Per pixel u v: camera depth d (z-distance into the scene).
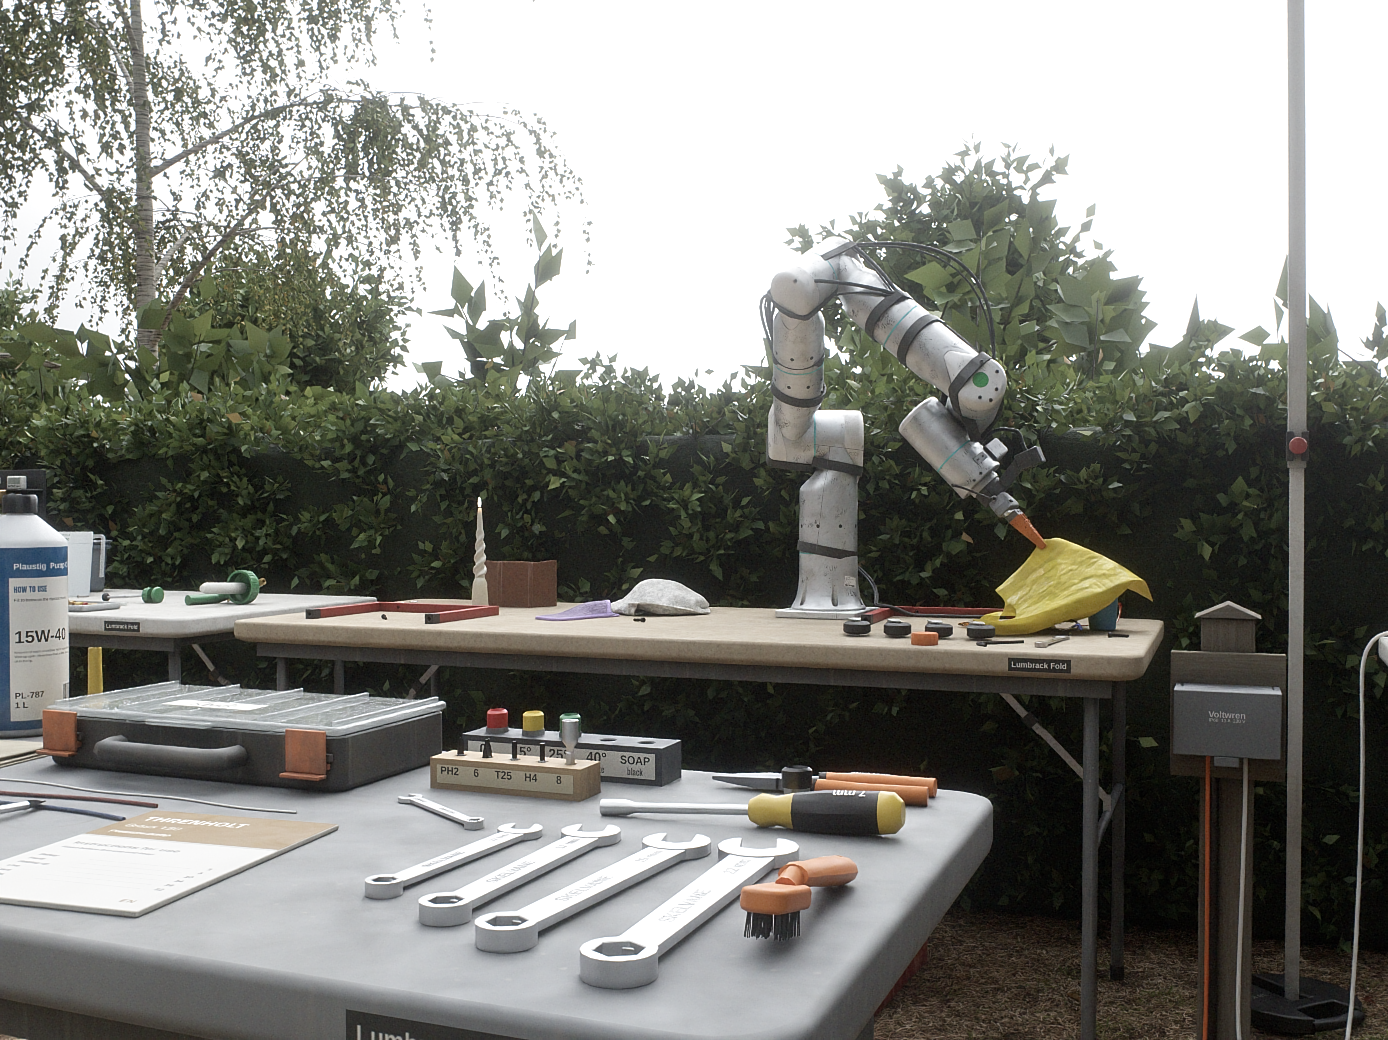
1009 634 2.520
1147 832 3.097
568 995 0.613
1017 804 3.146
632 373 3.428
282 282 16.822
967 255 8.179
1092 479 3.064
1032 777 3.186
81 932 0.699
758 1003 0.603
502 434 3.772
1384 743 2.913
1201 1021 2.418
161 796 1.023
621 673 2.527
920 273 8.216
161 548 4.040
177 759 1.045
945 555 3.214
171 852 0.847
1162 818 3.084
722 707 3.475
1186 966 2.889
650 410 3.776
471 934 0.700
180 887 0.770
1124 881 3.097
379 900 0.760
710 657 2.425
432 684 3.400
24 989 0.697
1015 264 47.834
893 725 3.312
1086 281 8.036
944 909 0.845
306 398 3.899
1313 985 2.653
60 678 1.311
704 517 3.487
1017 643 2.357
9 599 1.276
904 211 47.892
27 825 0.933
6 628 1.276
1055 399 3.201
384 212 11.719
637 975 0.623
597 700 3.605
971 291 8.285
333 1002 0.625
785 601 3.410
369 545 3.791
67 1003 0.687
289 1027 0.635
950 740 3.261
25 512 1.306
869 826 0.897
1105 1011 2.642
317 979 0.634
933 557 3.152
